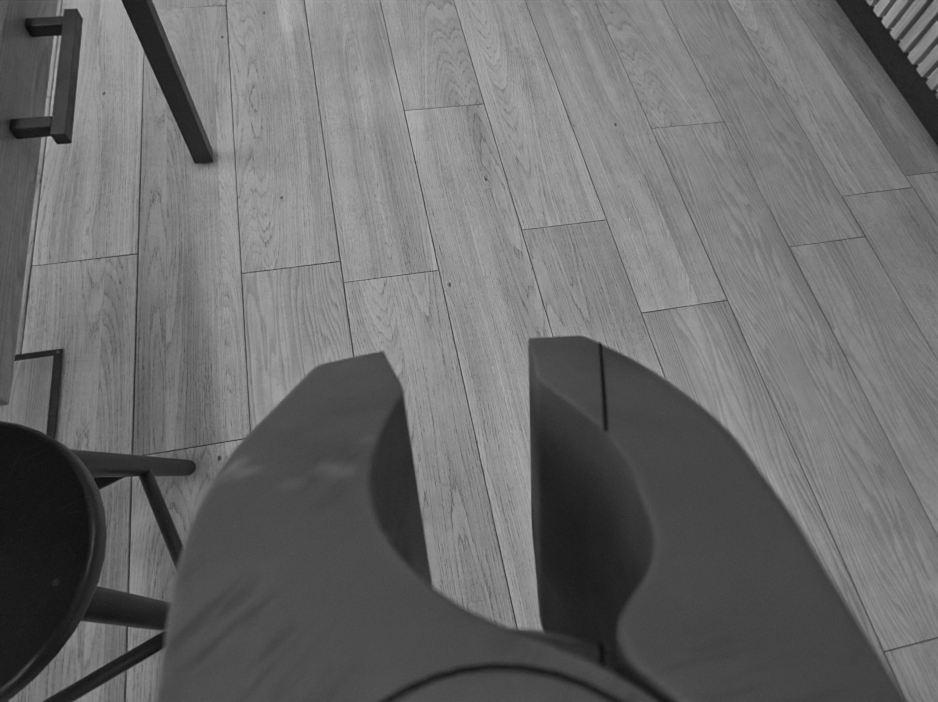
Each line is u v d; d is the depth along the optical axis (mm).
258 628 63
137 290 1216
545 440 112
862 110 1624
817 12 1795
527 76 1575
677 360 1243
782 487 1142
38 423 1079
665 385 102
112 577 984
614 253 1349
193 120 1252
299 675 59
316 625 63
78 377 1126
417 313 1243
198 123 1273
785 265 1373
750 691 55
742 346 1270
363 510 77
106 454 801
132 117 1409
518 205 1387
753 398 1219
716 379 1231
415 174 1403
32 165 535
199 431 1100
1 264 465
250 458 91
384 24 1619
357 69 1537
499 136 1475
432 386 1175
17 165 510
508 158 1447
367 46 1577
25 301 1184
